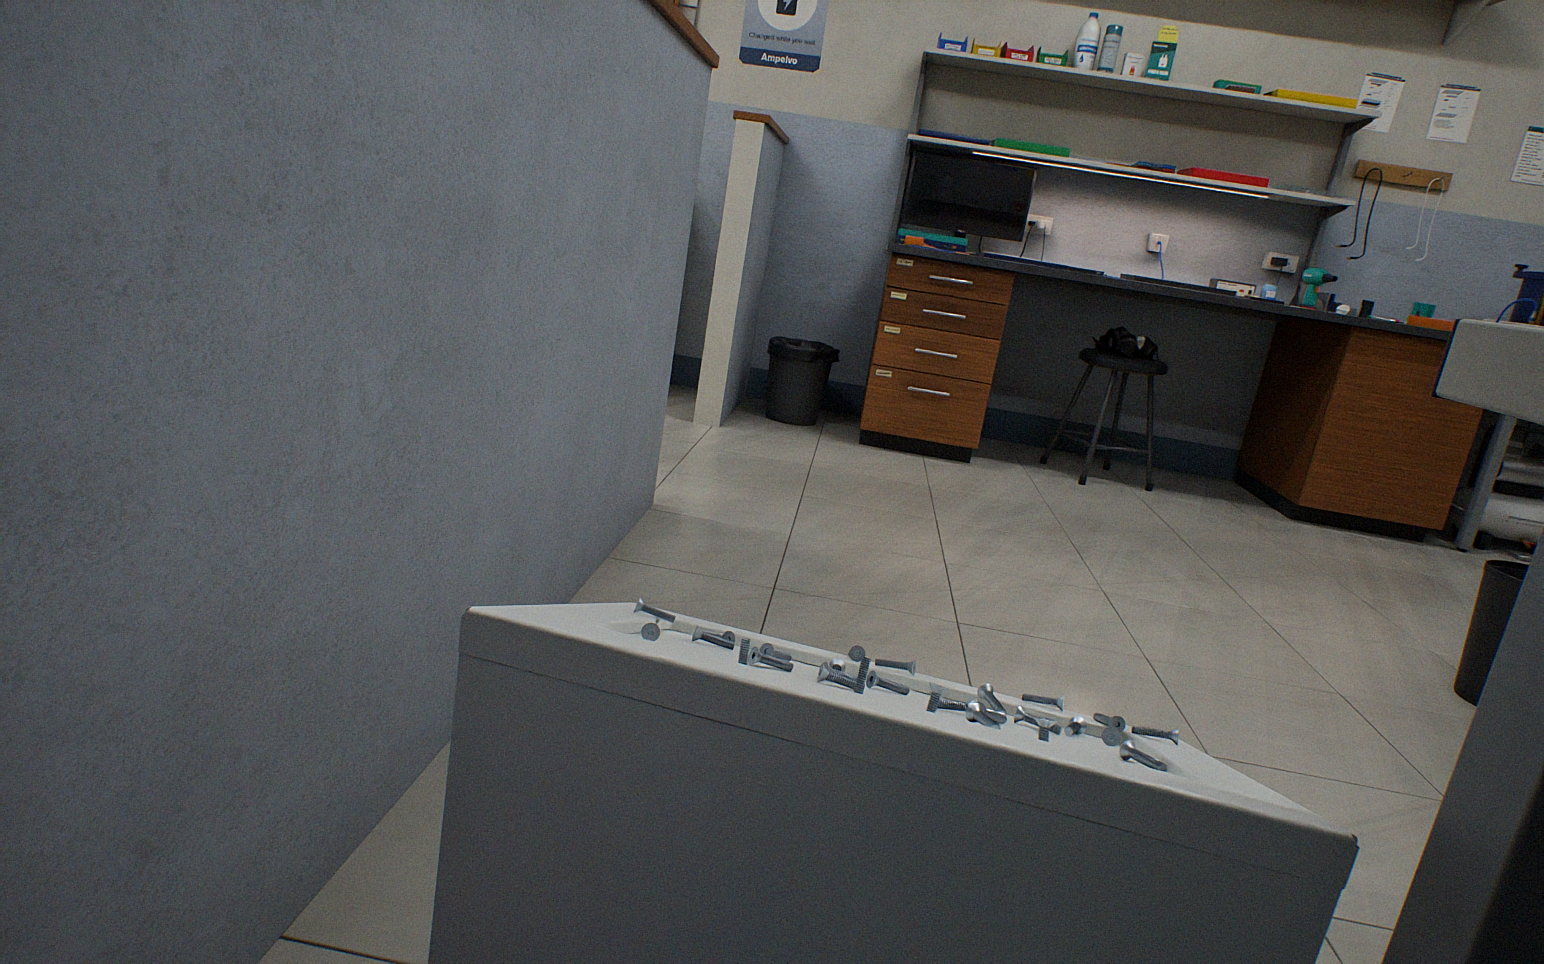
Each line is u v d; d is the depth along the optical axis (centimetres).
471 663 38.3
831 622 198.0
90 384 60.3
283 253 77.4
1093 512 325.1
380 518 102.6
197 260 67.7
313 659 94.0
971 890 35.5
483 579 137.7
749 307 391.5
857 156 408.2
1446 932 33.4
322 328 84.9
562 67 131.7
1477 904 32.2
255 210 73.0
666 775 37.4
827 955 37.4
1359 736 183.7
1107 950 34.8
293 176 76.8
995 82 395.5
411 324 101.5
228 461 75.3
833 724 35.3
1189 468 421.8
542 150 129.9
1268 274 400.1
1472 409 340.0
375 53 85.3
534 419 147.2
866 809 35.8
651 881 38.5
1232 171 392.8
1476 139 380.0
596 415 183.2
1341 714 192.5
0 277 52.7
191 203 66.1
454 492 121.3
